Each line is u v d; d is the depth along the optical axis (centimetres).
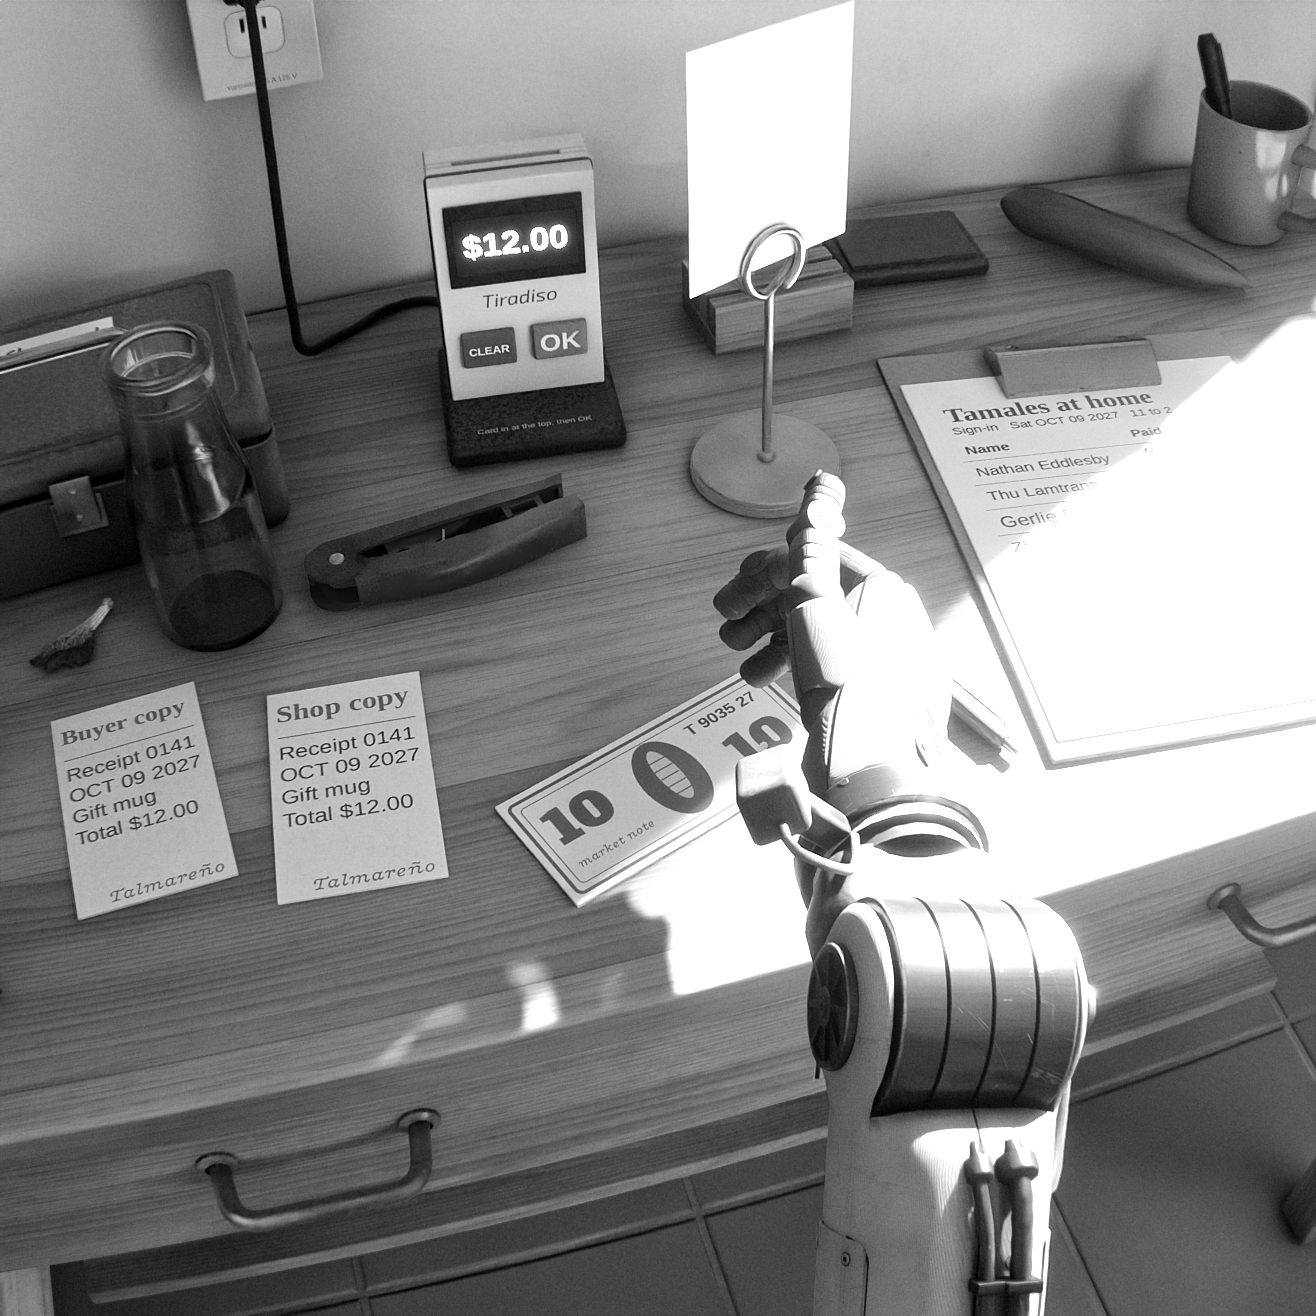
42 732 73.7
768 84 70.7
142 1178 66.5
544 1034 61.9
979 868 50.1
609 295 99.9
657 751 71.9
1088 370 90.7
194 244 97.2
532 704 74.5
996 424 88.4
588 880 66.7
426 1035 61.5
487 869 67.5
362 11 90.1
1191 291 99.6
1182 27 106.0
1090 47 105.4
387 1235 116.3
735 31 97.9
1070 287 99.9
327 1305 127.6
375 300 100.5
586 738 72.8
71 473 76.9
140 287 98.0
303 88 92.4
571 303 86.6
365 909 66.0
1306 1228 126.0
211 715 74.4
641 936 64.8
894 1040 43.4
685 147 102.7
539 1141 72.9
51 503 77.6
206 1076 60.0
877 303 98.6
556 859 67.6
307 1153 68.3
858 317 97.5
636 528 83.4
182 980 63.4
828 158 76.0
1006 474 85.1
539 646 77.2
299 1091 60.2
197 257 97.8
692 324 97.3
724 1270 129.9
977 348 94.9
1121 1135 137.5
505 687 75.3
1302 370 93.1
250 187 95.7
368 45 91.7
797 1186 135.8
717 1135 122.5
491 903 66.2
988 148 109.0
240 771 71.8
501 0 92.2
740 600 63.4
